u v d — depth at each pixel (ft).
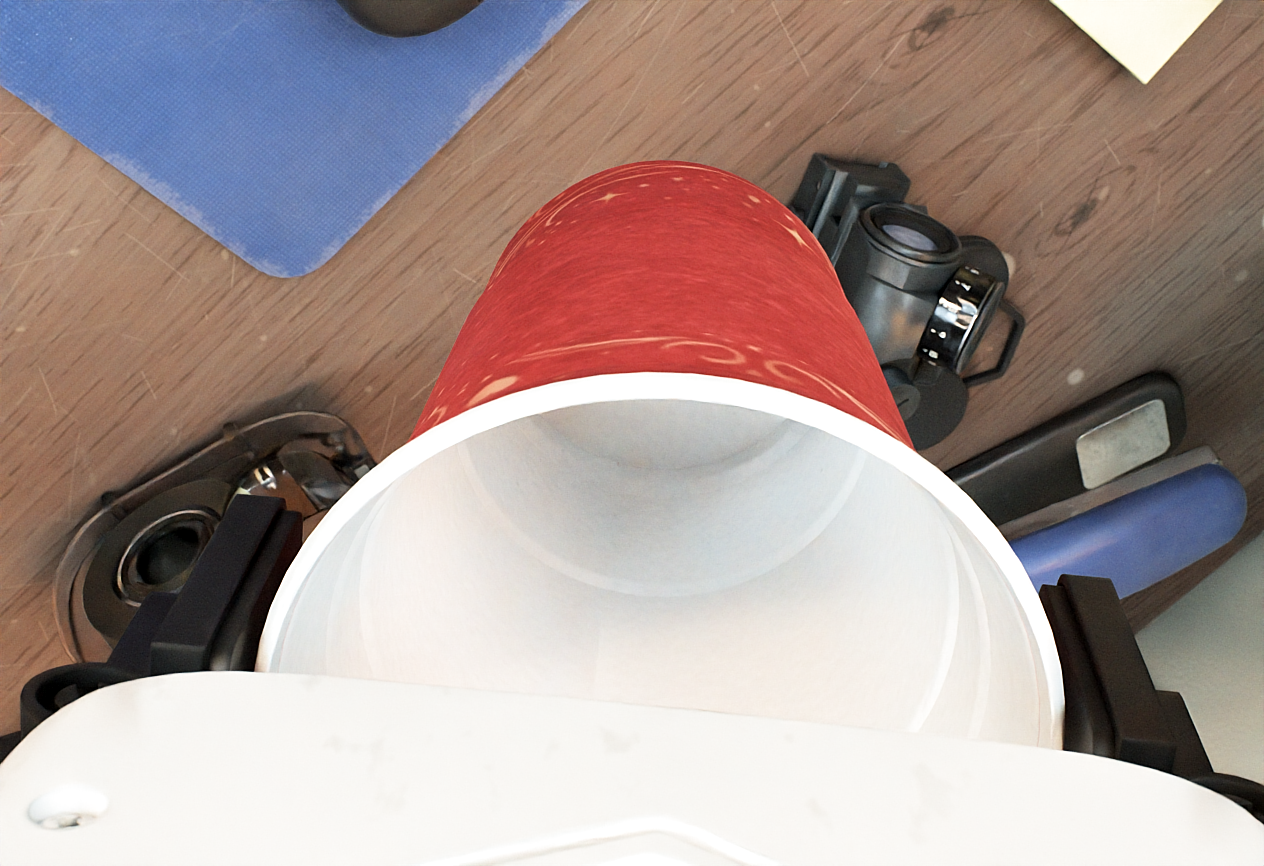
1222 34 2.160
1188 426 2.491
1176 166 2.244
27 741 0.531
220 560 0.710
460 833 0.489
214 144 1.827
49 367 1.915
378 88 1.850
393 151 1.892
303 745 0.523
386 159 1.894
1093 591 0.747
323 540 0.661
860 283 1.980
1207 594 2.877
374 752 0.522
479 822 0.494
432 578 0.863
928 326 1.974
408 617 0.826
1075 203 2.226
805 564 0.938
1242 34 2.170
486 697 0.553
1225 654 2.815
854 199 2.016
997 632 0.713
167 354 1.950
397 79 1.852
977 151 2.139
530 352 0.741
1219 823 0.529
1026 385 2.358
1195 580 2.664
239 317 1.954
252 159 1.848
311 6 1.784
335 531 0.659
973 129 2.121
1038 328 2.313
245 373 1.992
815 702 0.859
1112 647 0.705
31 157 1.791
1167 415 2.427
